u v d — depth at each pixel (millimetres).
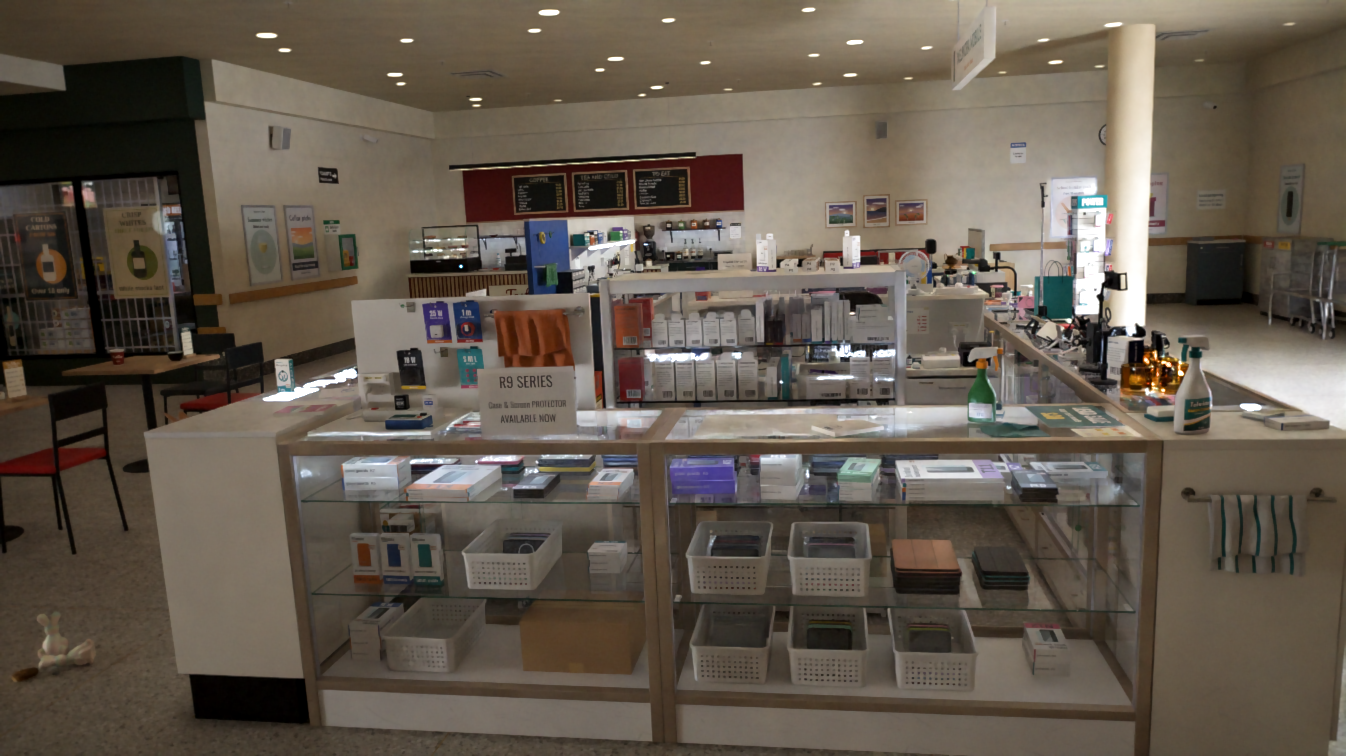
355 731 3084
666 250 15261
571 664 3077
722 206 15038
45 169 10374
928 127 14378
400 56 10227
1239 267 13596
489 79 12146
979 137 14291
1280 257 11837
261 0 7486
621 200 15244
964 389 4976
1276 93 12862
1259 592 2590
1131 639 2866
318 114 11924
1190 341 2561
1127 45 10230
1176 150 13902
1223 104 13702
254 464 2997
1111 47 10392
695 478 2902
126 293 10657
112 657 3704
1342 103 11200
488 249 15751
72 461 4994
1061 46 11447
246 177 10663
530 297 3260
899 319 3545
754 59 11470
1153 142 13931
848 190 14715
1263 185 13304
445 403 3375
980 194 14427
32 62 9460
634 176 15147
